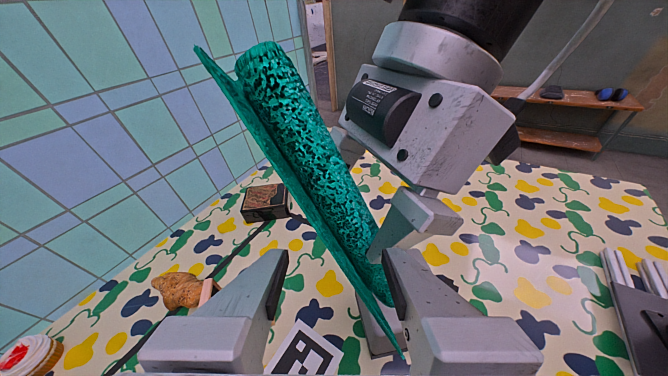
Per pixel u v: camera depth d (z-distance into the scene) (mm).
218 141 581
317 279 421
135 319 397
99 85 367
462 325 57
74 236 397
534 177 573
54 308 403
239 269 454
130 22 376
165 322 59
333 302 386
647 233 424
